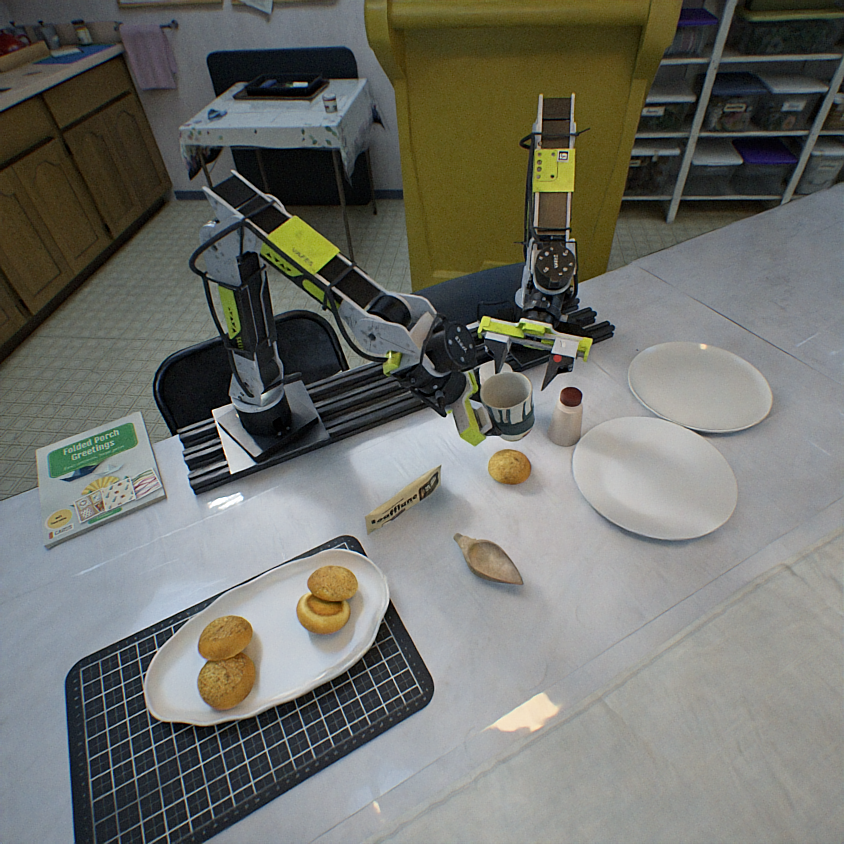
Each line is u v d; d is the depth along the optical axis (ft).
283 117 8.242
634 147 9.594
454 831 2.013
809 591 2.584
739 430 3.327
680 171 9.599
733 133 9.129
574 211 6.104
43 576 2.871
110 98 9.915
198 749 2.246
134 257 10.468
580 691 2.332
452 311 4.641
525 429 2.748
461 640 2.514
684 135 9.236
